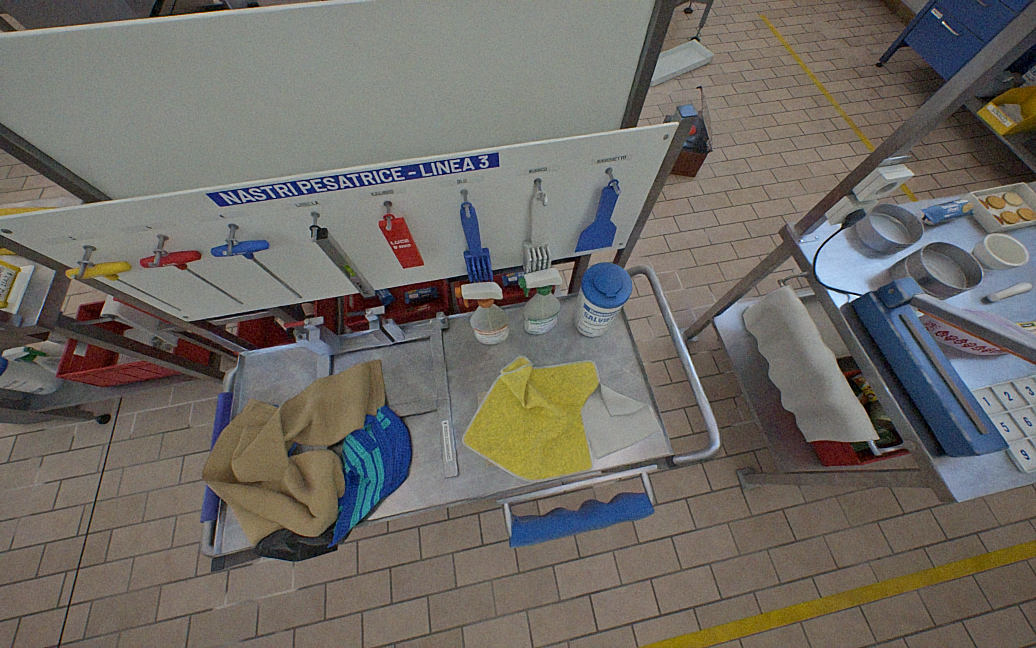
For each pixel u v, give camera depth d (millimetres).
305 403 849
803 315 1024
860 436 905
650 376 1781
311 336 808
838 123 2533
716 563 1464
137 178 584
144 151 548
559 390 878
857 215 918
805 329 1016
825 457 1328
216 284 644
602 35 529
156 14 1701
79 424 1672
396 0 445
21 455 1616
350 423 799
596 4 491
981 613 1402
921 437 850
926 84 2713
